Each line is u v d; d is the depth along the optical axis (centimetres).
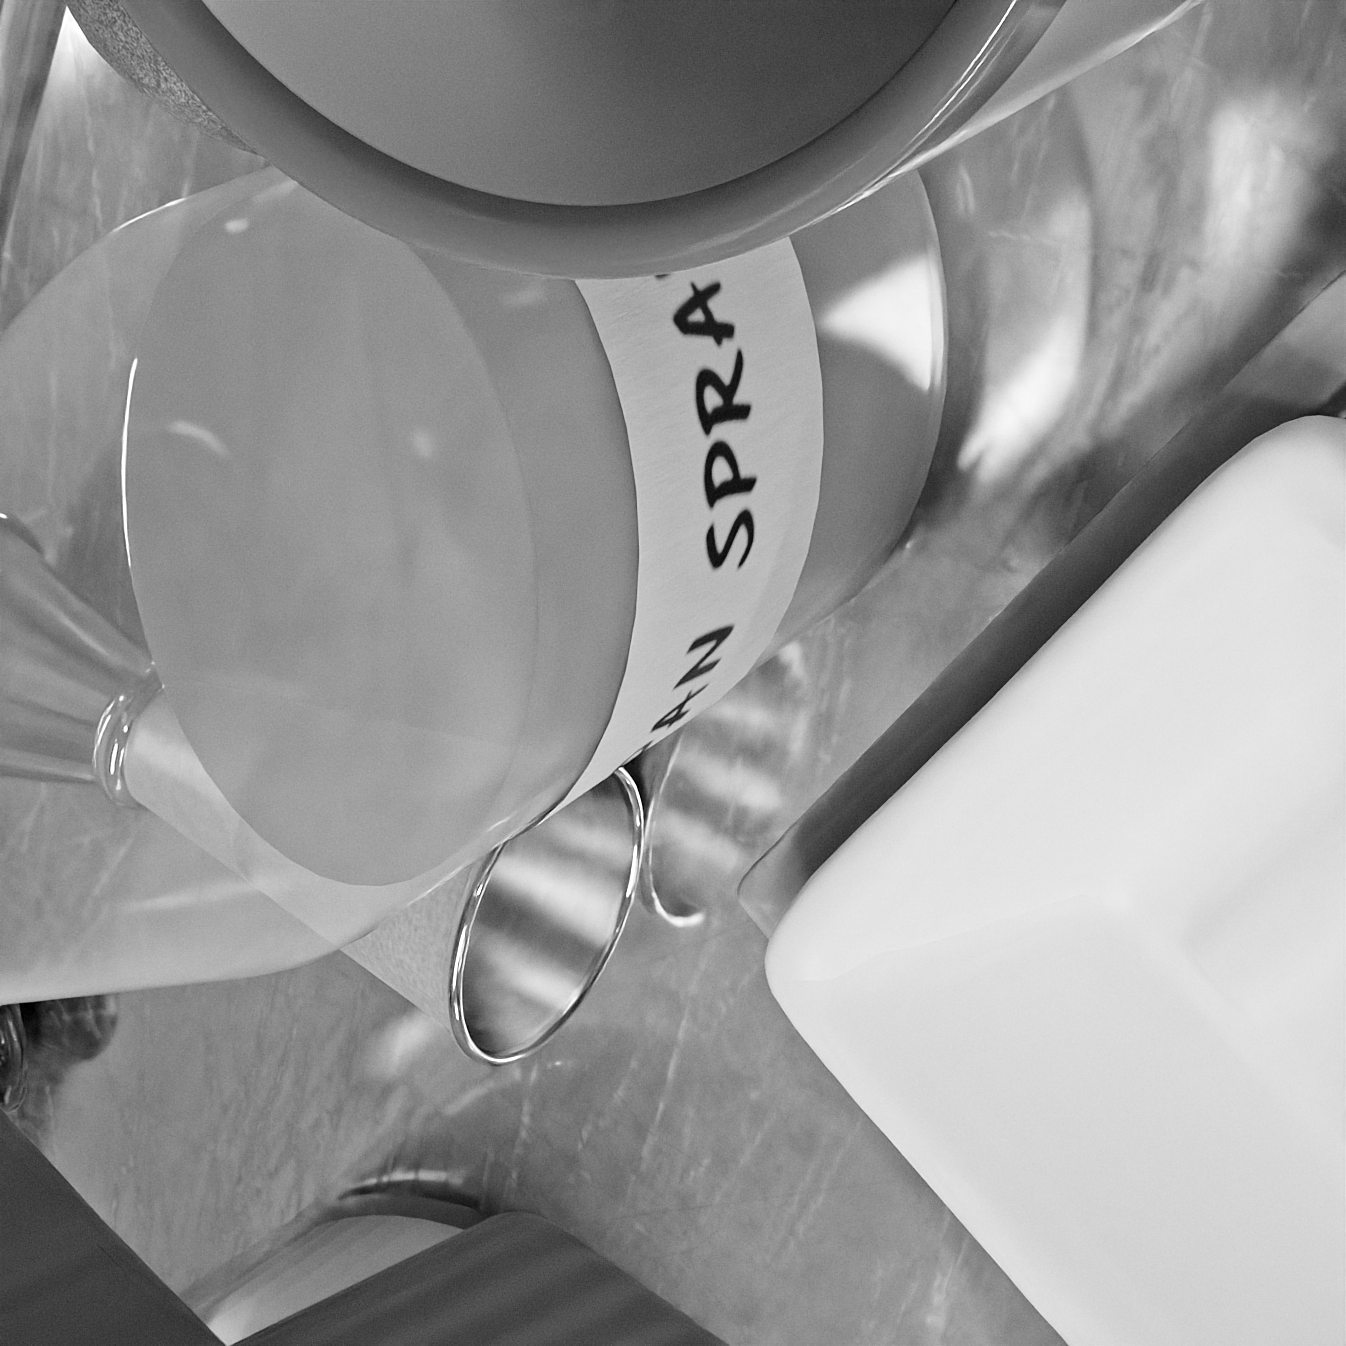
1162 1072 30.0
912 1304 37.0
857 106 20.9
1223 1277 29.4
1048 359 31.4
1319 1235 29.8
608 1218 39.3
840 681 34.3
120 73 31.3
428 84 22.1
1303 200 29.2
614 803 36.3
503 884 37.3
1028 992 30.0
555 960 36.9
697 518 27.8
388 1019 40.2
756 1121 37.3
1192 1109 30.0
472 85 22.3
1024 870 29.4
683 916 36.8
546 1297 5.8
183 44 21.6
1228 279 30.0
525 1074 39.2
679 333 27.4
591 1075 38.6
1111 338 30.9
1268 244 29.6
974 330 31.7
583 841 36.9
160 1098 43.4
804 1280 37.8
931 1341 37.0
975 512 32.5
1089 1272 29.1
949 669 28.9
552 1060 38.9
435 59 22.4
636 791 36.0
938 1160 29.4
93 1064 44.0
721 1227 38.3
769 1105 37.1
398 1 22.7
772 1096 37.0
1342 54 28.5
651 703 28.7
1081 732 27.2
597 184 20.9
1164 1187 29.6
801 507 29.6
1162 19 21.9
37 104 37.8
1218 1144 29.9
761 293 28.5
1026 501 32.1
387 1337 5.6
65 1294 7.0
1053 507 32.0
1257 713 28.4
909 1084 29.5
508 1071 39.4
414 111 21.8
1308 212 29.3
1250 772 29.1
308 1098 41.7
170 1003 42.6
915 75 18.5
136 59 30.5
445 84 22.2
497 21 23.1
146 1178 44.2
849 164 18.9
